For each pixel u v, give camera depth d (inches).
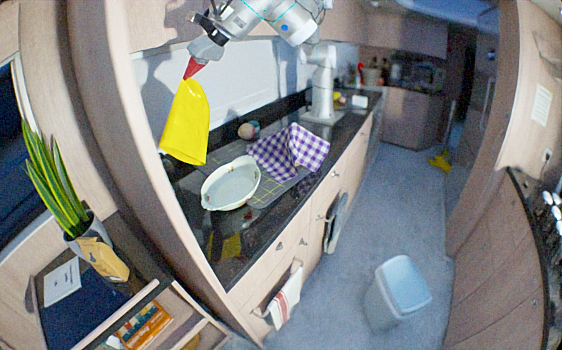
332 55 37.87
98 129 15.42
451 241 43.33
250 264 18.82
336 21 53.52
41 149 11.11
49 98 14.65
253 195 26.09
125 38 5.54
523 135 19.61
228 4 12.26
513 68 17.15
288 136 27.89
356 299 42.73
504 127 24.12
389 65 103.35
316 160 29.56
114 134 10.29
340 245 57.79
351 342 33.55
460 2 34.26
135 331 21.97
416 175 81.50
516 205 19.39
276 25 17.91
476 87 41.23
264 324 31.36
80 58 10.63
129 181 14.06
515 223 18.32
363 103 54.51
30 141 10.37
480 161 36.48
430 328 29.93
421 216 61.40
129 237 22.76
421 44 76.07
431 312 33.41
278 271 27.51
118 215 26.39
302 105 57.67
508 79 20.29
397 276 30.07
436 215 60.17
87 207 22.99
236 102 41.68
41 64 11.86
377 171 87.17
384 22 81.94
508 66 19.14
